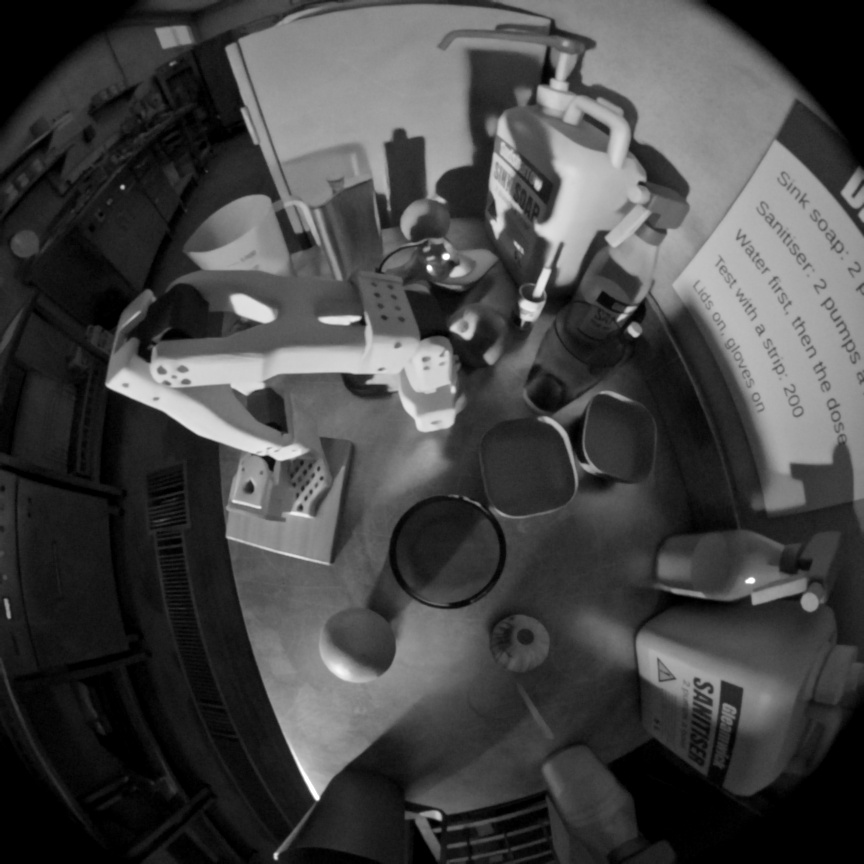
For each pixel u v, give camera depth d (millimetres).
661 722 187
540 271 352
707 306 235
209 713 905
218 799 674
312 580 315
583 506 328
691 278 243
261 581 314
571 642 282
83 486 914
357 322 177
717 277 206
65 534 728
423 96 284
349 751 247
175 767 721
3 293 559
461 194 487
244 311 143
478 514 331
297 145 322
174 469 1274
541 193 262
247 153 2301
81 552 792
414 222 388
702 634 184
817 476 125
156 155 1889
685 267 248
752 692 85
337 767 238
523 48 196
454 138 367
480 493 338
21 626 319
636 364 379
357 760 242
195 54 1094
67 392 1085
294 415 244
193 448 1275
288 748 858
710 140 120
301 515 305
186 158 1849
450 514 332
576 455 345
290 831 638
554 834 232
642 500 325
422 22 158
